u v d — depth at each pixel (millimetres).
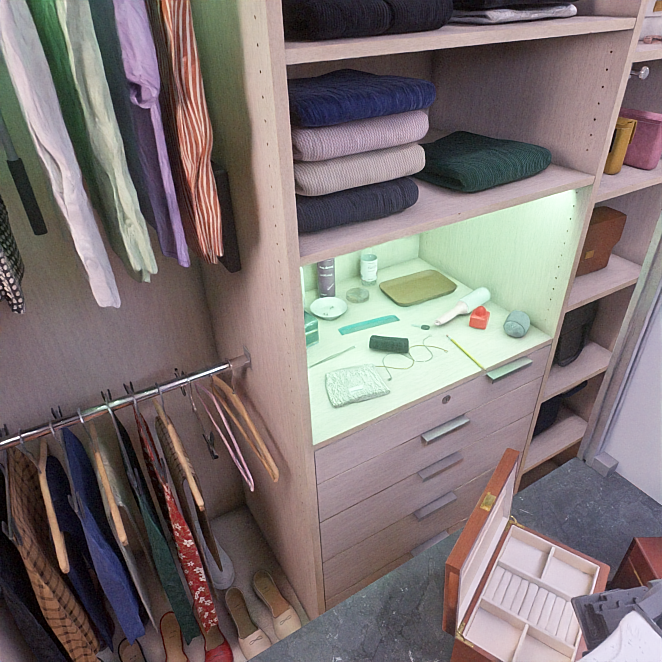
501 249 1461
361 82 873
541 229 1319
